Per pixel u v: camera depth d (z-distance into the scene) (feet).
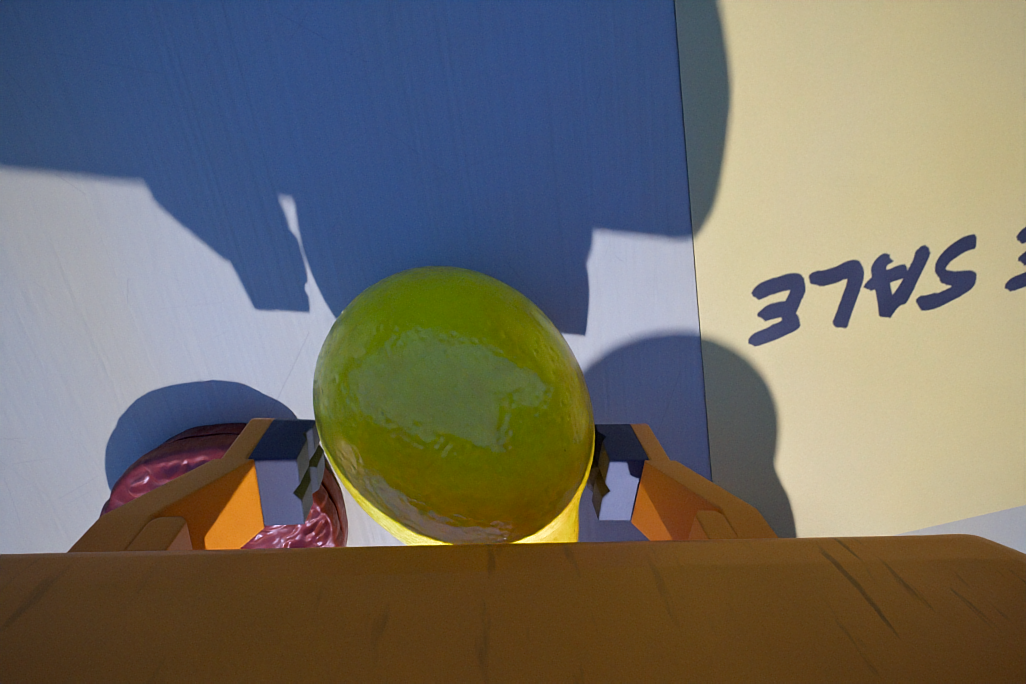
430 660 0.181
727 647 0.196
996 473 0.586
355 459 0.306
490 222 0.445
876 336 0.514
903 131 0.451
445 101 0.411
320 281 0.447
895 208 0.473
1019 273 0.507
